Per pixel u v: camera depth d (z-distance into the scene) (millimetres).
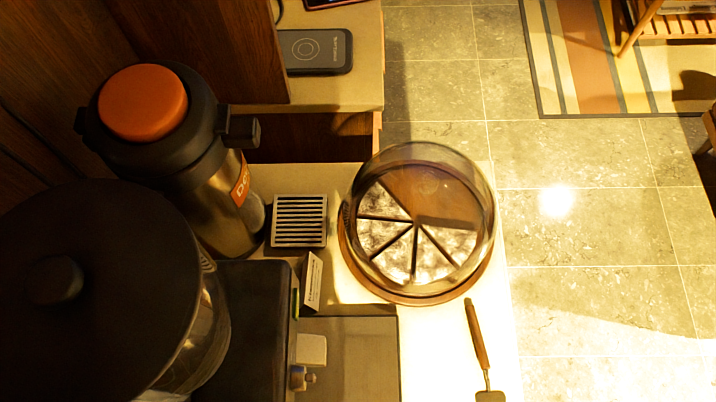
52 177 618
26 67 573
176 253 360
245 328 531
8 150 492
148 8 753
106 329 336
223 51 841
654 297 1731
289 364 539
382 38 1079
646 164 1935
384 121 2035
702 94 2051
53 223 369
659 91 2061
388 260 825
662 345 1667
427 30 2218
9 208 543
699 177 1909
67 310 340
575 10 2241
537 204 1877
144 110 541
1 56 534
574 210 1865
